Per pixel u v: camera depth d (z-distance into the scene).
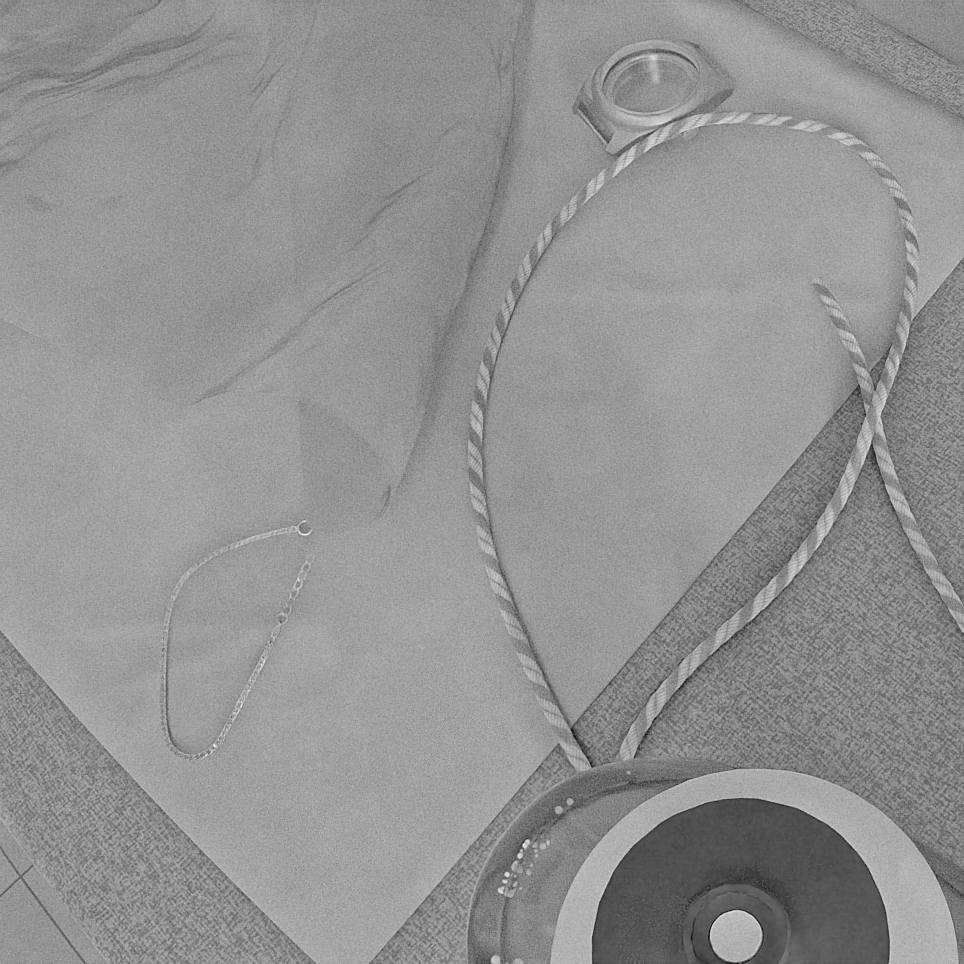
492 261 0.400
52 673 0.319
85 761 0.307
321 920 0.286
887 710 0.320
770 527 0.349
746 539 0.347
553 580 0.339
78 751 0.308
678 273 0.397
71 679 0.319
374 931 0.285
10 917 1.075
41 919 1.076
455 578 0.339
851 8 0.465
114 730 0.311
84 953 1.061
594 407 0.370
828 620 0.334
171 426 0.365
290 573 0.339
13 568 0.336
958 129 0.430
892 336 0.383
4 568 0.336
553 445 0.363
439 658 0.326
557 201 0.413
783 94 0.439
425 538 0.346
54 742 0.309
